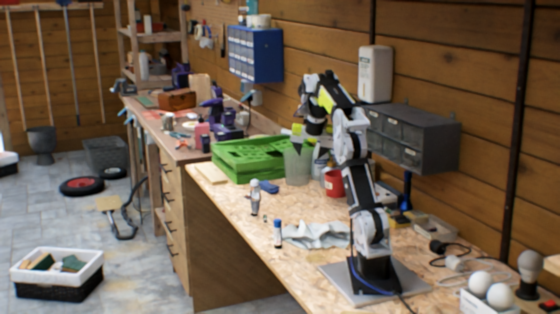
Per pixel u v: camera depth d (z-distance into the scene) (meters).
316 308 1.525
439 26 1.894
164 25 5.532
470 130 1.822
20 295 3.511
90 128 6.554
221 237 3.252
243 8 3.310
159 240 4.265
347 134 1.649
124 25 6.389
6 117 6.211
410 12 2.030
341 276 1.655
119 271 3.824
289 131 1.935
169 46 5.795
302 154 2.516
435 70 1.943
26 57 6.130
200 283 3.283
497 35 1.662
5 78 6.111
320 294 1.591
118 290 3.591
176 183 3.199
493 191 1.761
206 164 2.666
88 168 5.944
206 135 3.098
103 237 4.336
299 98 3.009
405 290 1.574
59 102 6.363
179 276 3.486
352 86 2.479
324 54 2.681
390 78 2.170
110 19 6.321
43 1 6.043
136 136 4.961
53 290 3.459
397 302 1.544
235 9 3.696
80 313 3.351
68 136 6.493
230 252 3.298
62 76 6.304
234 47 3.355
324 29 2.649
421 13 1.973
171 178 3.318
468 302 1.465
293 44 2.990
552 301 1.453
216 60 4.325
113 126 6.638
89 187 5.169
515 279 1.645
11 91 6.164
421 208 2.122
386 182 2.323
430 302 1.540
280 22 3.110
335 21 2.542
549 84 1.514
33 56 6.148
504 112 1.677
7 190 5.368
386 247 1.626
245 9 3.311
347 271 1.682
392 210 2.139
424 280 1.651
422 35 1.984
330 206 2.196
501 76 1.668
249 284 3.399
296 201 2.252
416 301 1.546
